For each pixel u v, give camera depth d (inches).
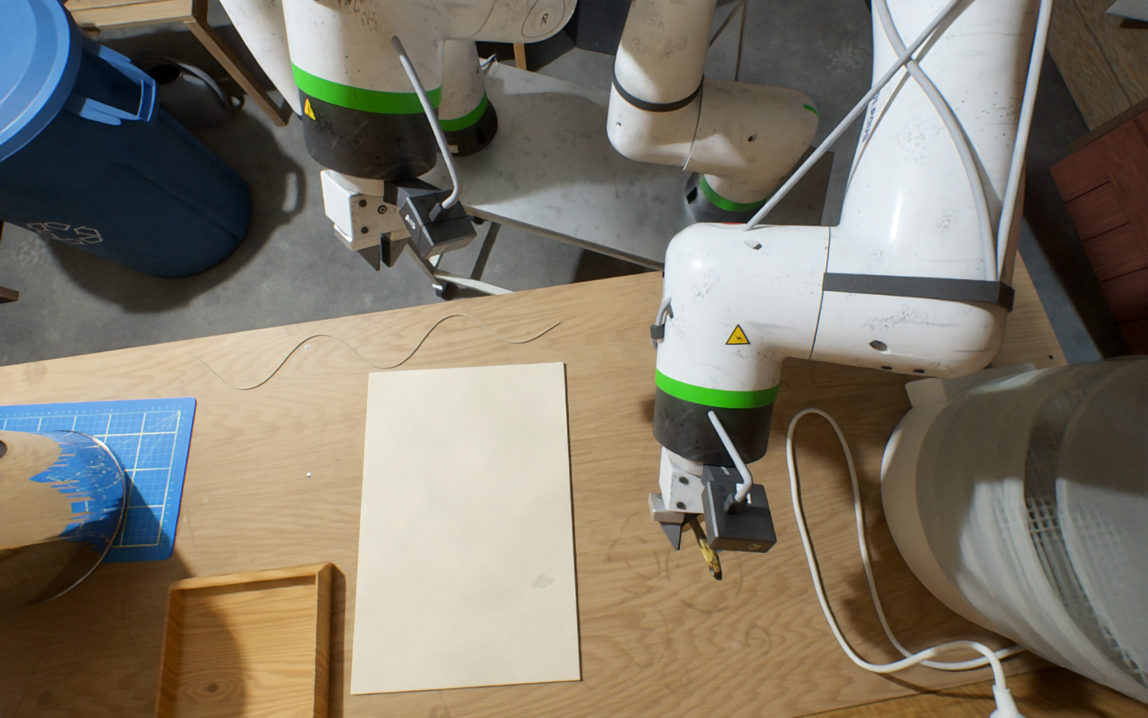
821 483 25.55
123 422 26.18
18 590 20.95
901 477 23.36
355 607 23.76
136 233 53.70
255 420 26.33
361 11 10.94
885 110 12.72
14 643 23.44
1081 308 64.61
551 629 23.54
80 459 23.69
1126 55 65.61
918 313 11.45
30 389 26.73
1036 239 67.30
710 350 13.87
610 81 74.17
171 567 24.36
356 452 25.89
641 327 27.81
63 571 22.53
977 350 11.43
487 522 24.83
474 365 27.18
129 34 76.25
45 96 39.73
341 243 66.76
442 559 24.36
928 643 23.58
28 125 39.20
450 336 27.63
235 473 25.58
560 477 25.43
